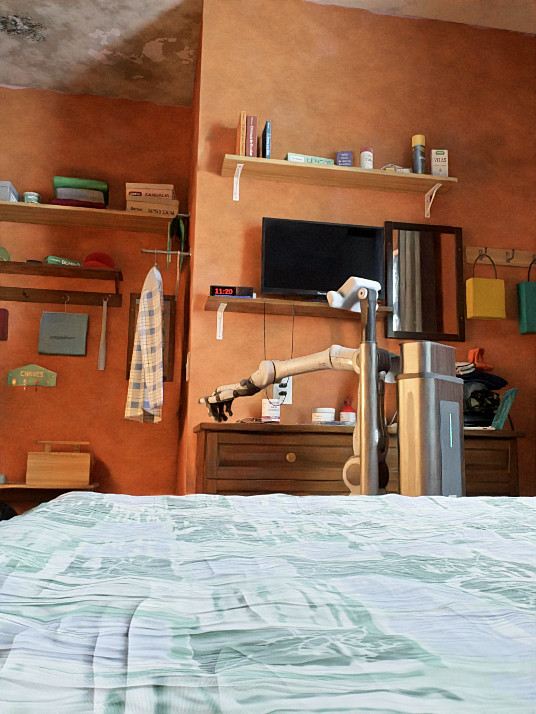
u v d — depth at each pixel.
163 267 3.742
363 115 2.959
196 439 2.602
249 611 0.325
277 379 2.224
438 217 2.951
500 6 3.012
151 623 0.306
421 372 1.742
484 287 2.853
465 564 0.497
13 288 3.552
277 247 2.673
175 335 3.695
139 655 0.256
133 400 2.784
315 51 2.963
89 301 3.617
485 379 2.525
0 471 3.417
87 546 0.528
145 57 3.449
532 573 0.459
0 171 3.653
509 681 0.244
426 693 0.223
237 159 2.633
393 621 0.320
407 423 1.750
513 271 2.980
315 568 0.455
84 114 3.792
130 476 3.534
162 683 0.215
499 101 3.104
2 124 3.695
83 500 0.906
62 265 3.440
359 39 3.014
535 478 2.846
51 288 3.608
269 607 0.330
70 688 0.212
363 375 1.791
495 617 0.323
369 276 2.729
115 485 3.513
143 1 3.022
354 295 1.860
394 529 0.695
